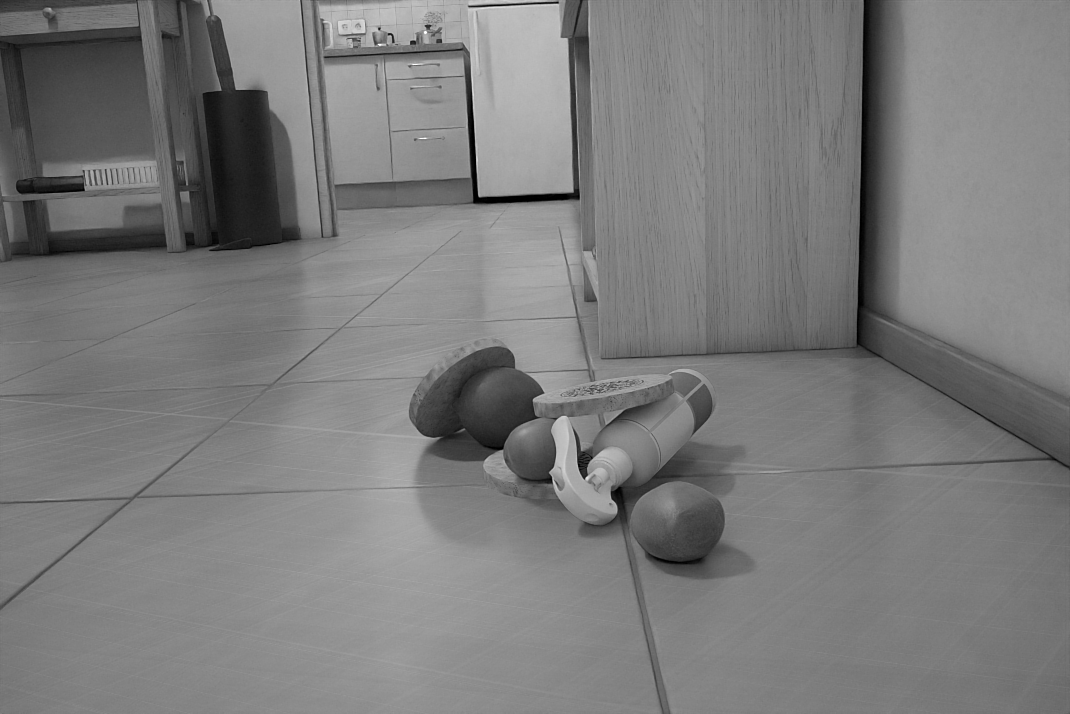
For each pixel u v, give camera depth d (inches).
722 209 37.63
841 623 16.26
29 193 116.21
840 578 17.99
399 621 17.11
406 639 16.44
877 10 36.54
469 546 20.38
